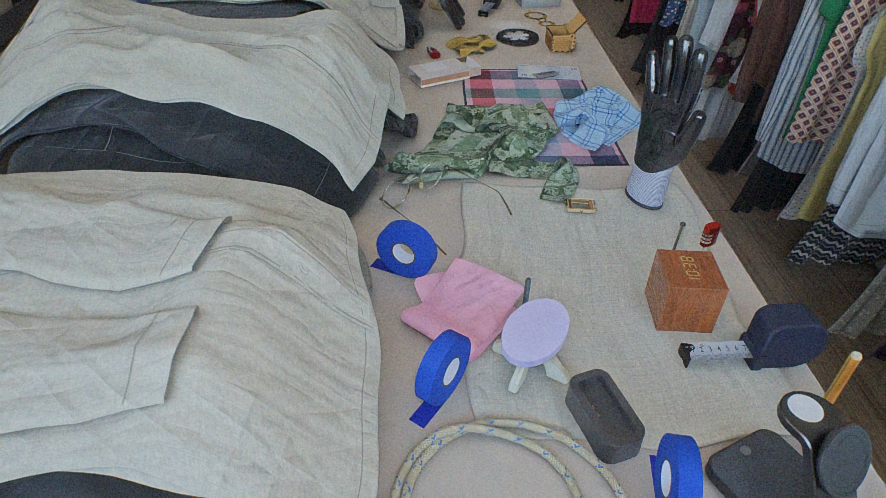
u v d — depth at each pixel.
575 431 0.624
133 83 0.844
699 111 0.800
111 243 0.586
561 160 0.991
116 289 0.555
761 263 2.164
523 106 1.122
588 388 0.636
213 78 0.844
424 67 1.283
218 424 0.452
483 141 1.066
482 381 0.671
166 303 0.527
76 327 0.517
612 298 0.779
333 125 0.855
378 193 0.954
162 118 0.863
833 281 2.097
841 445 0.492
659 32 2.928
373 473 0.519
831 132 1.786
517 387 0.655
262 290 0.547
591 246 0.860
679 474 0.511
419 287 0.774
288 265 0.580
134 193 0.716
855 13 1.614
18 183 0.684
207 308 0.507
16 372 0.466
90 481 0.456
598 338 0.725
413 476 0.575
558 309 0.678
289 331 0.538
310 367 0.536
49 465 0.435
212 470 0.440
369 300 0.638
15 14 3.091
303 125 0.836
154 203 0.649
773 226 2.337
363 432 0.538
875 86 1.633
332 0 1.224
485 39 1.444
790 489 0.565
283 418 0.485
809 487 0.507
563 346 0.714
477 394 0.657
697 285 0.698
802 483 0.570
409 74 1.298
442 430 0.604
